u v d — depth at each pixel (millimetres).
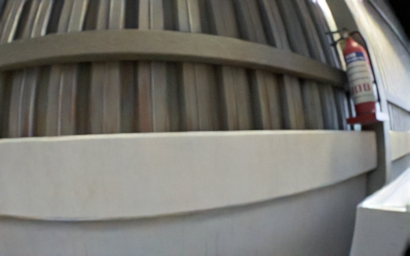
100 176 400
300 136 513
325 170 530
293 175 498
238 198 458
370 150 617
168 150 432
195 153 444
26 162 367
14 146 363
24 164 366
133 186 412
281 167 490
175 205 427
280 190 485
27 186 364
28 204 361
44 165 376
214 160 452
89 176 395
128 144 416
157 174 424
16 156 362
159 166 426
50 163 379
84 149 397
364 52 580
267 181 478
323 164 529
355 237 373
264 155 481
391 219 263
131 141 418
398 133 754
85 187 392
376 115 526
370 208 343
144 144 423
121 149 413
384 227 280
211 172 448
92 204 392
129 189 410
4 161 354
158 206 419
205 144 450
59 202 377
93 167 398
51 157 381
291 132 509
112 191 402
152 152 425
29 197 363
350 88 678
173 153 434
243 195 461
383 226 284
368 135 619
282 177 489
